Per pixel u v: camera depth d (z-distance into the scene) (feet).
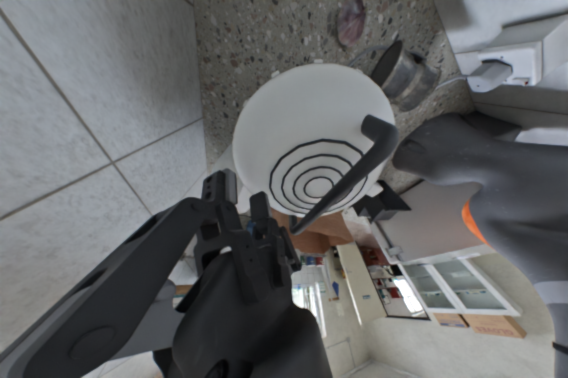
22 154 0.335
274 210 1.317
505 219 0.897
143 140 0.655
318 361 0.176
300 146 0.367
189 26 0.732
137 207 0.736
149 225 0.178
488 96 1.100
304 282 10.144
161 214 0.184
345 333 9.208
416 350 7.114
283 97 0.326
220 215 0.230
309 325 0.208
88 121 0.439
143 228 0.171
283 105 0.330
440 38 0.909
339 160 0.430
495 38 0.703
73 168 0.435
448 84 1.131
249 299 0.196
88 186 0.489
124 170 0.605
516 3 0.593
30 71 0.314
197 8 0.729
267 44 0.856
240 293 0.199
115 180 0.578
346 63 0.964
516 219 0.854
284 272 0.292
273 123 0.346
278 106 0.333
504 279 5.397
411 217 2.130
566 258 0.635
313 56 0.920
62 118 0.382
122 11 0.443
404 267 7.980
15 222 0.354
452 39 0.897
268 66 0.938
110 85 0.468
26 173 0.349
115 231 0.647
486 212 0.979
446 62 1.014
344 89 0.325
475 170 1.024
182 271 1.769
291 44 0.866
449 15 0.792
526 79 0.694
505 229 0.890
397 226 2.285
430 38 0.905
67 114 0.390
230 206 0.249
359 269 10.432
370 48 0.903
